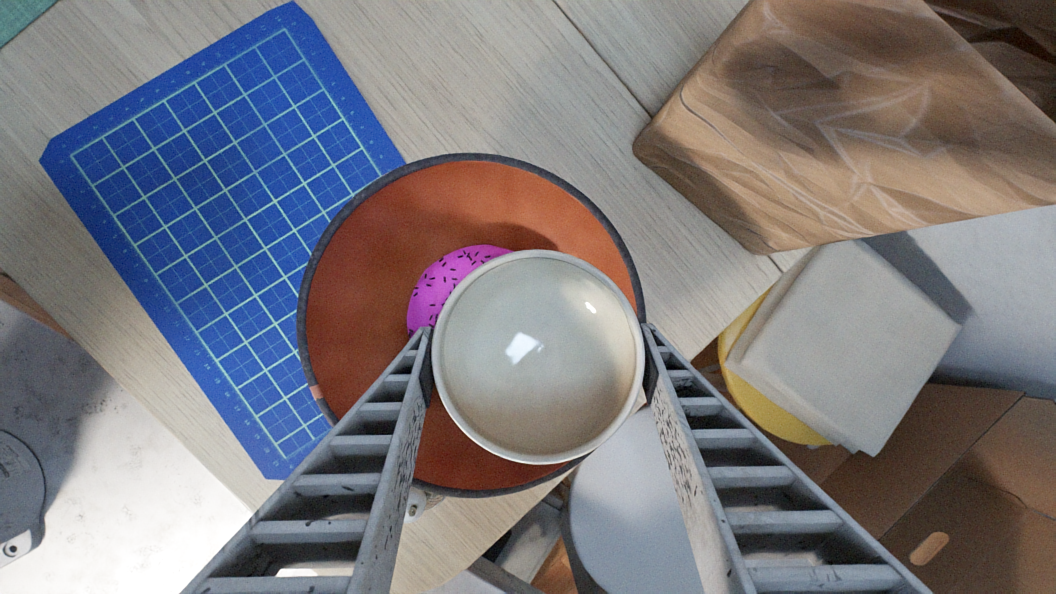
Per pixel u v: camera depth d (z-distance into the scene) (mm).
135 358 310
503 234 299
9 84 297
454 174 253
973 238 562
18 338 473
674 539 642
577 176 327
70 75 300
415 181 249
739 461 112
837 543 91
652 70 328
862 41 152
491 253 278
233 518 496
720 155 259
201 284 308
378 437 106
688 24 329
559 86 323
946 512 900
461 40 317
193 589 79
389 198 251
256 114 307
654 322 335
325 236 235
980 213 178
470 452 275
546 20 321
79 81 300
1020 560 761
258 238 310
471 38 318
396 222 270
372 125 314
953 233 578
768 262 340
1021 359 636
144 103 302
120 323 308
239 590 78
